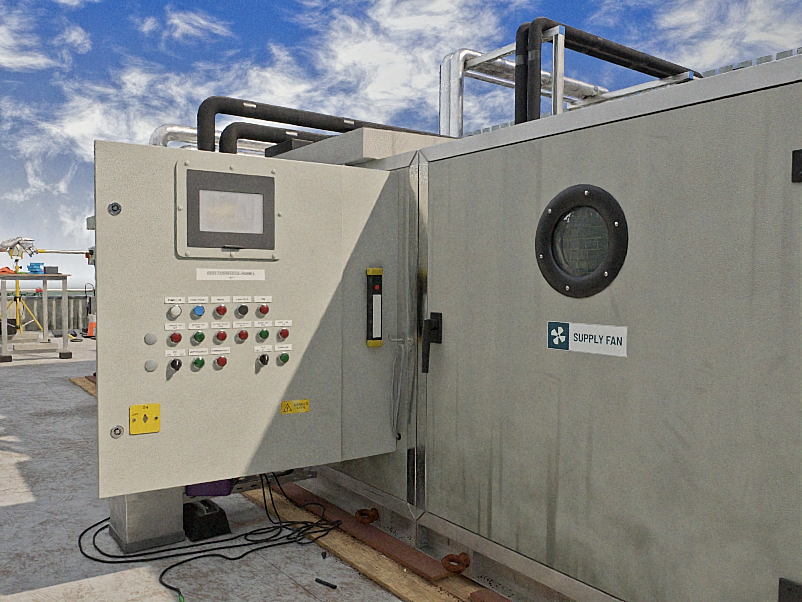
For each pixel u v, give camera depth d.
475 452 1.639
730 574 1.131
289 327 1.694
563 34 3.339
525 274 1.495
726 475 1.133
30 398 4.222
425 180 1.779
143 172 1.496
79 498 2.326
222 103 2.476
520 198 1.503
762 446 1.084
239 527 2.066
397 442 1.905
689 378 1.184
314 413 1.740
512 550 1.549
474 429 1.640
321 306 1.739
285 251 1.681
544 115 5.623
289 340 1.696
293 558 1.840
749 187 1.093
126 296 1.487
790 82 1.043
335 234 1.752
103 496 1.478
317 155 2.147
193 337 1.559
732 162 1.115
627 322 1.284
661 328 1.226
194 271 1.564
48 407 3.936
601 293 1.331
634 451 1.277
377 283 1.816
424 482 1.807
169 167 1.525
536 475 1.479
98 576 1.722
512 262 1.526
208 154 1.570
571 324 1.393
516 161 1.510
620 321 1.297
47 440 3.144
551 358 1.438
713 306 1.146
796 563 1.046
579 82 4.460
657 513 1.240
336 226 1.753
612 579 1.323
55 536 1.984
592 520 1.359
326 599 1.607
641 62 3.910
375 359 1.854
